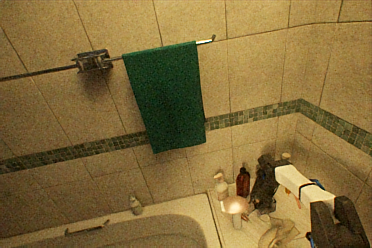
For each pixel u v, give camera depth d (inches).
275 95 32.16
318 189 18.30
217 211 35.98
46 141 30.08
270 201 27.71
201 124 29.23
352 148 24.92
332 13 23.80
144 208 40.32
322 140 30.09
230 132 34.64
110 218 39.44
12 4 21.20
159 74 24.43
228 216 34.72
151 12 23.54
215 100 30.94
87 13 22.62
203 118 28.96
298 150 37.19
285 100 32.96
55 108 27.69
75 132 30.05
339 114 25.85
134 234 40.71
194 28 25.16
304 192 18.59
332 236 15.30
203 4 23.95
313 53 28.27
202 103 29.11
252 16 25.49
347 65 23.21
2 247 37.45
